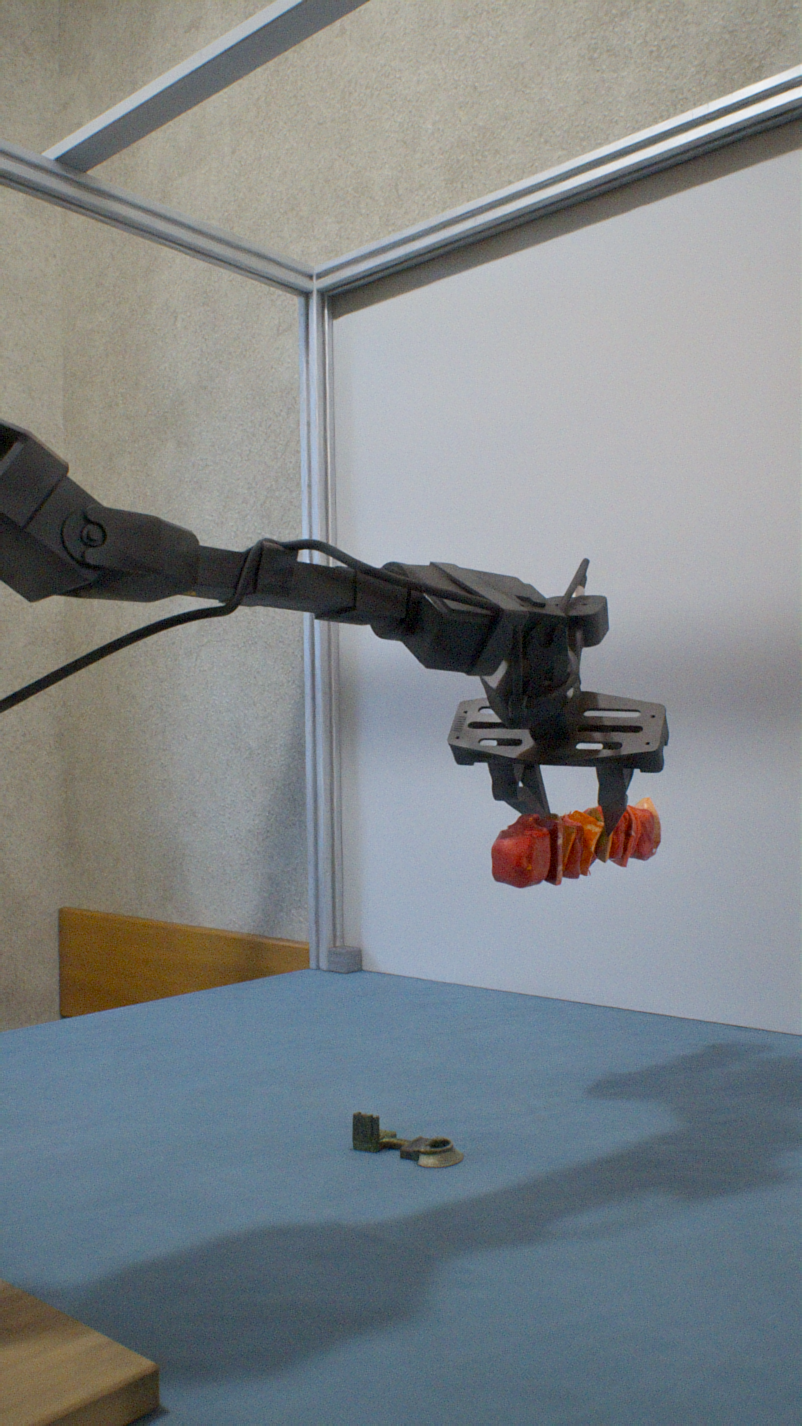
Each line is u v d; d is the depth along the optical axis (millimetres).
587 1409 450
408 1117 815
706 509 1085
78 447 1980
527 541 1220
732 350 1070
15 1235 626
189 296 1764
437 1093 871
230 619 1688
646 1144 750
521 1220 632
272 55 973
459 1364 485
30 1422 417
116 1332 518
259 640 1643
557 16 1293
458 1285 557
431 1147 740
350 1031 1070
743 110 1033
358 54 1513
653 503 1122
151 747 1823
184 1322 526
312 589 637
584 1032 1049
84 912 1917
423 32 1434
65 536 533
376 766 1359
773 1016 1038
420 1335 510
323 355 1408
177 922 1772
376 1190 680
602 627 847
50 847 1970
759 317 1053
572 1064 943
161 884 1802
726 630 1071
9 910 1914
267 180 1639
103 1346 470
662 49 1201
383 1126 796
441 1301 541
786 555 1034
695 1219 629
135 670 1856
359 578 651
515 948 1225
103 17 1936
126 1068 958
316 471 1387
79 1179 707
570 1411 449
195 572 591
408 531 1330
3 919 1906
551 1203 655
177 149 1788
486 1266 577
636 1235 610
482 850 1255
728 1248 592
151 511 1829
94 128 1091
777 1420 440
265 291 1640
